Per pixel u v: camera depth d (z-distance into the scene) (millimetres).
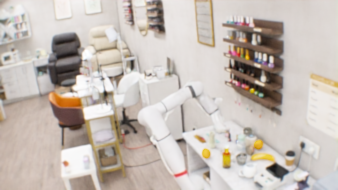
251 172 1538
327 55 1233
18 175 3120
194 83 1458
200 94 1531
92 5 6520
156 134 1303
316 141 1418
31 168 3282
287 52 1529
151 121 1295
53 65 5455
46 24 6268
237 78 2012
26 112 5303
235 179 1587
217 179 1733
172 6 3147
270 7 1576
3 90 5807
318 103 1359
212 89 2611
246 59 1796
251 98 1983
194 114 3192
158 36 3915
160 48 3940
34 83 6044
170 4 3194
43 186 2908
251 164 1606
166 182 2889
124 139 3902
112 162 2980
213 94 2612
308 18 1300
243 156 1809
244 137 1848
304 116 1490
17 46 6152
